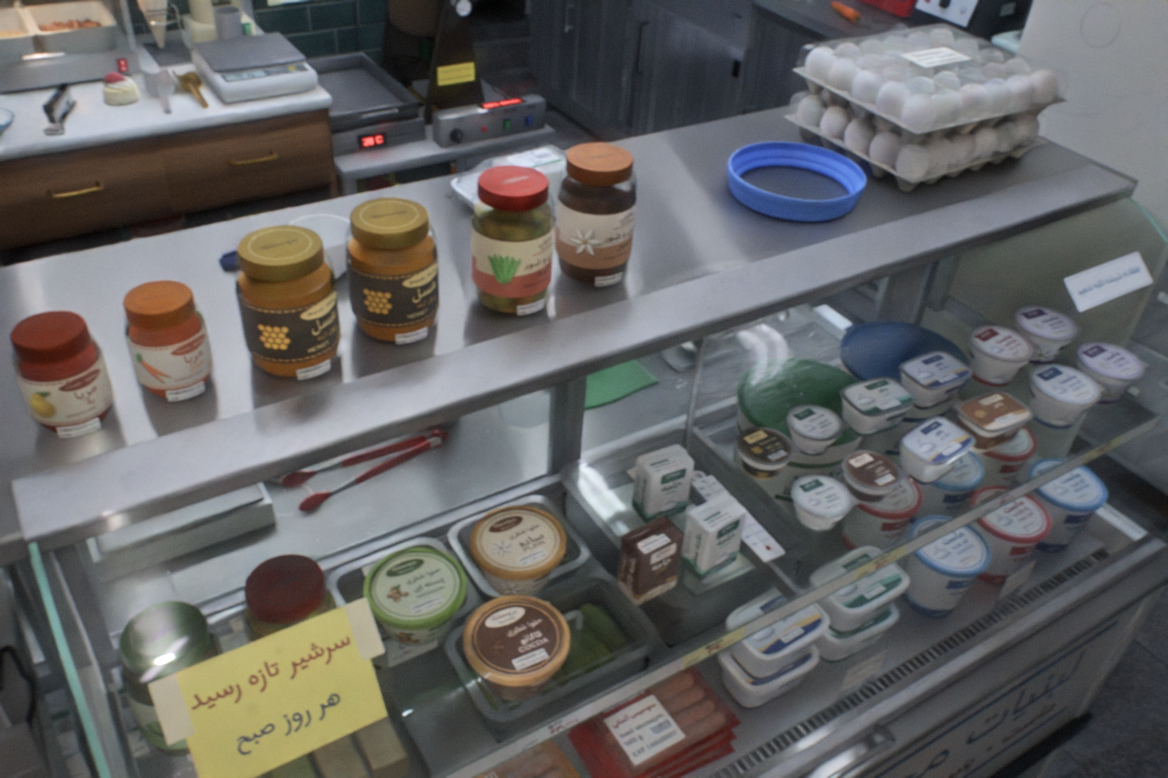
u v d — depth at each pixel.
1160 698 2.224
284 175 2.461
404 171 3.339
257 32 2.733
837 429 1.300
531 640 0.982
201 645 0.864
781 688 1.310
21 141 2.108
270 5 2.814
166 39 2.649
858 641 1.349
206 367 0.906
